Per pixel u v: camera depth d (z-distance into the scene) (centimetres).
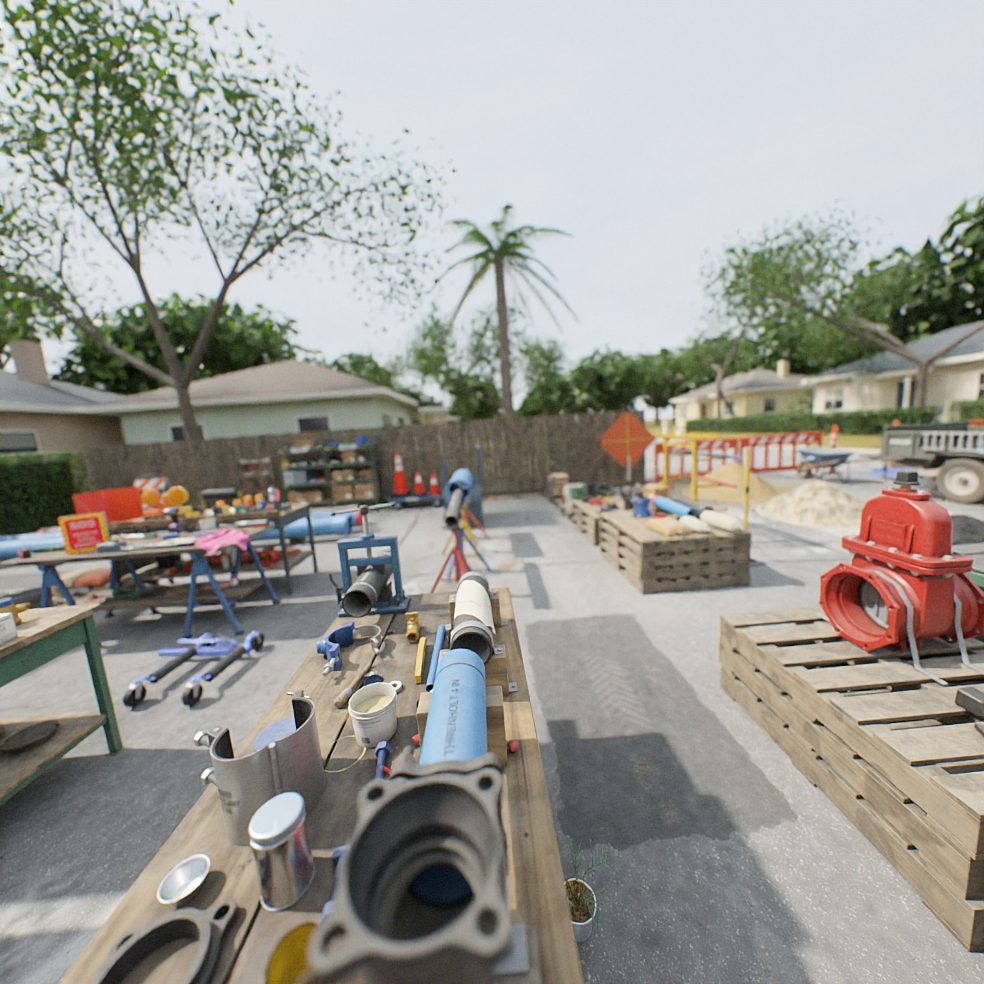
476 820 45.6
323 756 96.8
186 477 867.9
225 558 412.2
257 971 58.1
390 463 882.5
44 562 306.8
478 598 132.3
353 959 32.3
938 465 614.4
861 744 139.6
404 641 148.1
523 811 79.6
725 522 352.7
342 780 89.7
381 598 173.7
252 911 65.6
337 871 69.0
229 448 862.9
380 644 148.1
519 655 133.9
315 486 882.8
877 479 797.1
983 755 123.9
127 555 308.8
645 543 344.6
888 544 177.5
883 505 179.2
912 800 123.5
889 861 132.4
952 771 134.3
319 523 599.8
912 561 163.7
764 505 622.5
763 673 193.8
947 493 591.1
